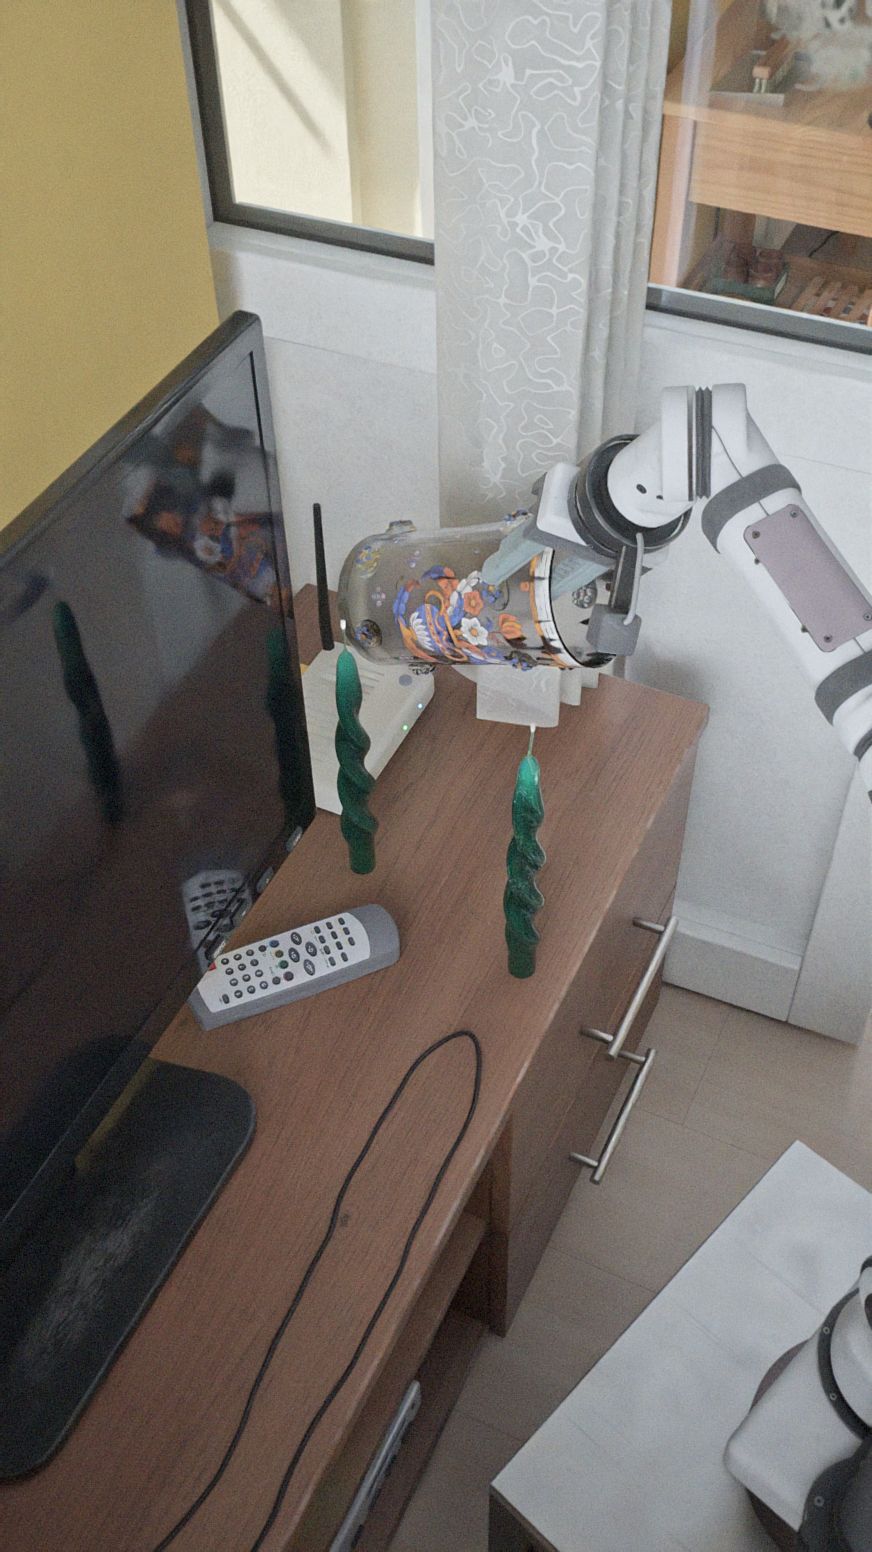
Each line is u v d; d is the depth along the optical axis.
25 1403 0.954
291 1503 0.926
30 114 1.020
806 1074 1.720
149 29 1.107
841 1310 1.012
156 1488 0.934
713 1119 1.683
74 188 1.085
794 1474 0.944
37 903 0.871
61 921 0.902
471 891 1.244
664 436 0.792
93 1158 1.069
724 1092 1.706
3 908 0.840
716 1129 1.675
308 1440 0.950
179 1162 1.065
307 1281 1.019
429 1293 1.253
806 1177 1.281
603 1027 1.419
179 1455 0.947
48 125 1.040
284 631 1.057
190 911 1.059
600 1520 1.101
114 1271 1.012
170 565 0.889
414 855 1.271
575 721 1.375
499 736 1.363
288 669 1.083
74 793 0.870
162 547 0.875
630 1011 1.317
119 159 1.122
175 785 0.980
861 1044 1.745
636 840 1.278
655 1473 1.122
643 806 1.304
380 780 1.330
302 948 1.181
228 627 0.979
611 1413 1.152
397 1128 1.098
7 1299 1.000
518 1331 1.526
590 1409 1.154
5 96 0.993
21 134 1.018
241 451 0.924
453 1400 1.411
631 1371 1.173
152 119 1.143
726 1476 1.120
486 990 1.178
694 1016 1.775
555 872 1.256
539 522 0.911
